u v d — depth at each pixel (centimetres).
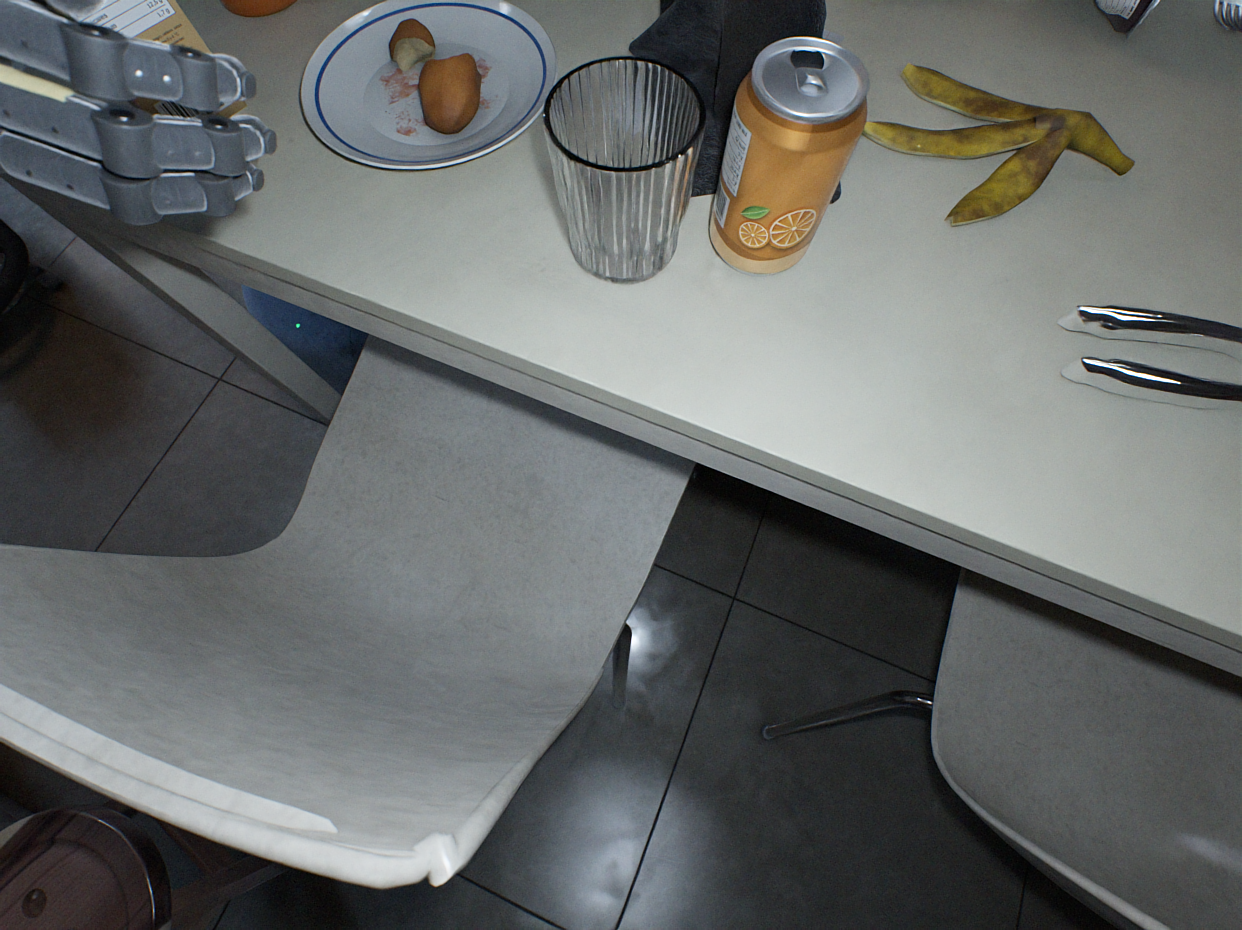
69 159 18.9
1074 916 83.5
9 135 18.5
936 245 35.8
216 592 45.7
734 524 104.8
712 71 38.9
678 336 33.5
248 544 103.9
